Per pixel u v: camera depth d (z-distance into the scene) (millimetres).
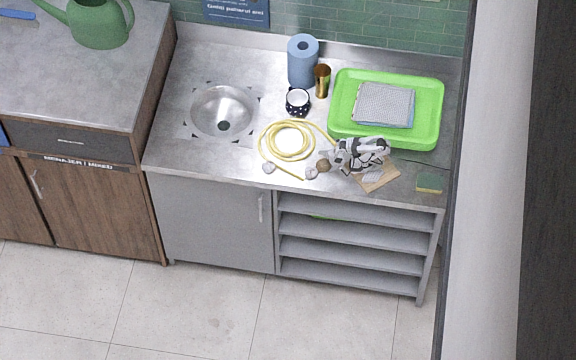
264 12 3765
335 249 4139
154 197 3922
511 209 1001
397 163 3673
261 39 3910
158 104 3870
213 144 3727
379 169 3623
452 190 1780
